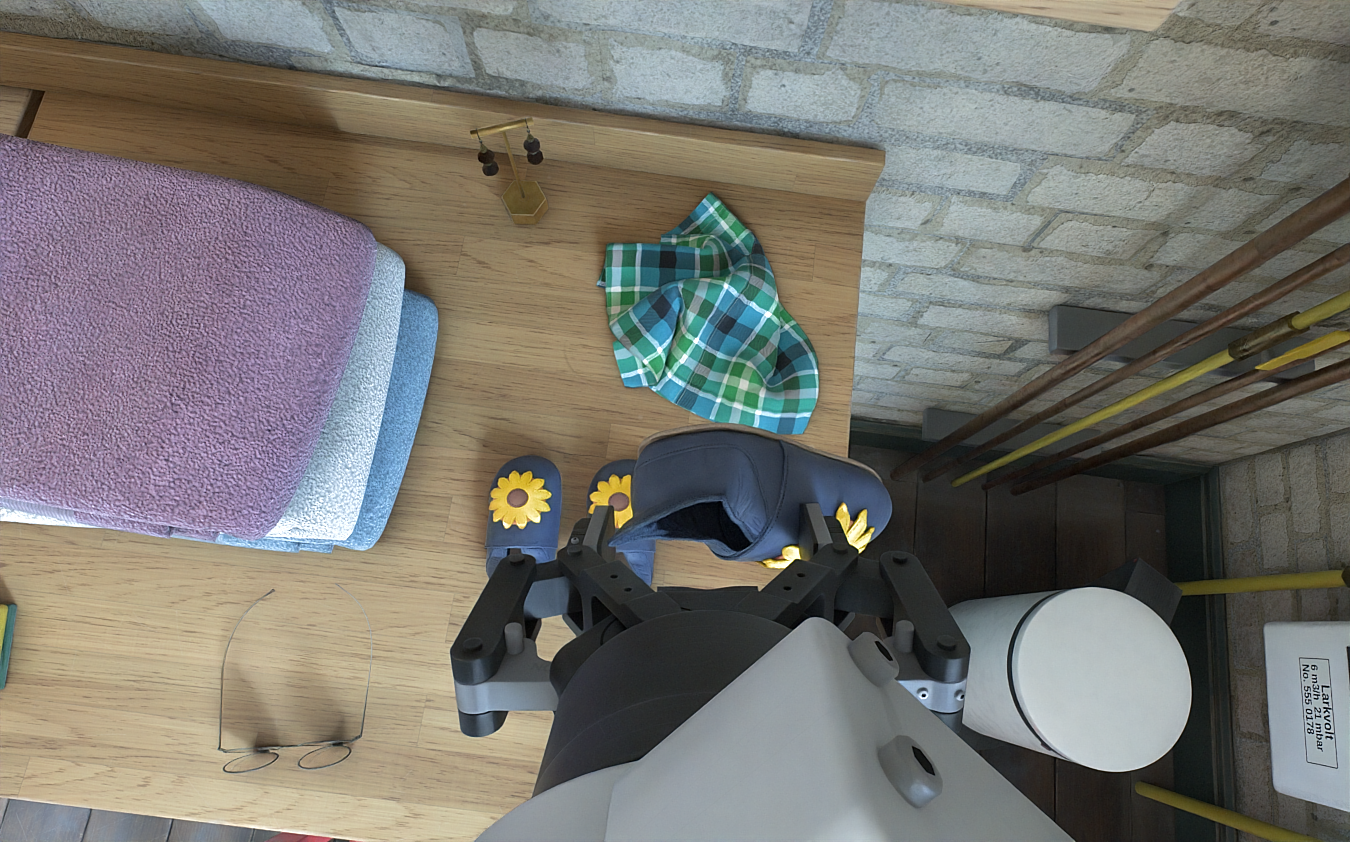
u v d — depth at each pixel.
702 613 0.166
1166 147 0.629
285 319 0.477
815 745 0.070
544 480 0.613
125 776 0.572
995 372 1.162
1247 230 0.731
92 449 0.436
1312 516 1.251
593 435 0.652
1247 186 0.667
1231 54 0.530
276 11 0.604
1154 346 0.905
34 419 0.441
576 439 0.651
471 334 0.669
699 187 0.715
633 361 0.664
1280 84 0.550
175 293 0.462
